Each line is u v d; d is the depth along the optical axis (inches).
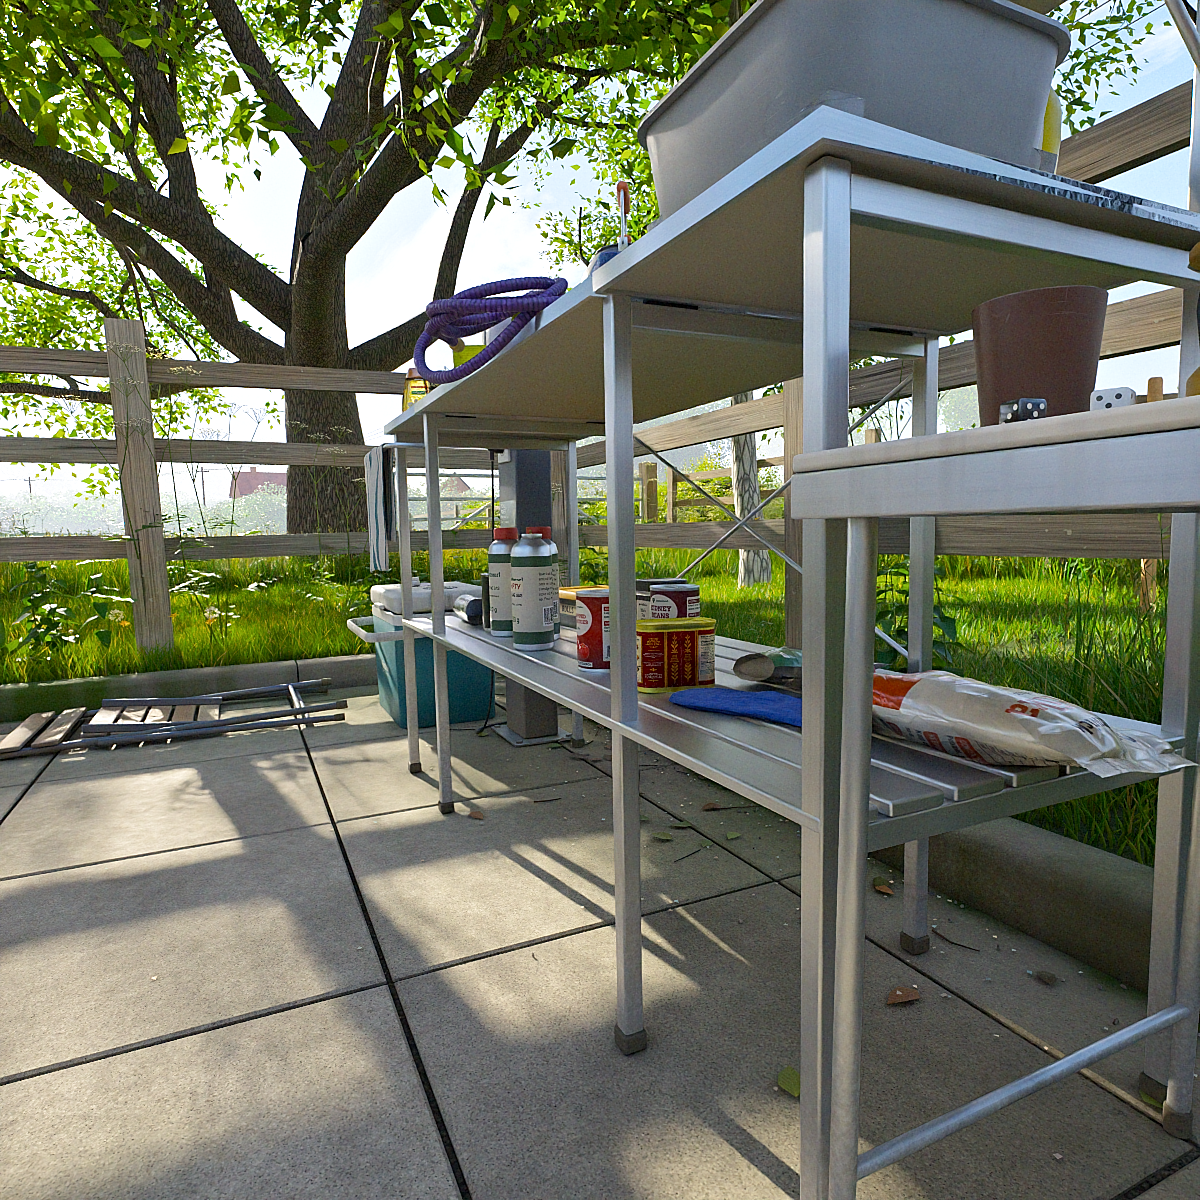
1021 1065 31.35
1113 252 23.86
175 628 150.98
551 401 54.50
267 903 46.55
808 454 18.38
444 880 49.16
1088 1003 35.27
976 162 20.08
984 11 21.26
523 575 49.44
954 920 42.90
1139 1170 26.18
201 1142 28.25
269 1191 26.07
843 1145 20.11
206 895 47.78
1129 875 39.37
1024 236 22.12
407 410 60.06
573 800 63.26
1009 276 28.84
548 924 43.38
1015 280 29.34
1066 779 24.89
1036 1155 26.89
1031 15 21.60
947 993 36.25
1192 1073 27.25
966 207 21.07
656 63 359.62
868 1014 34.82
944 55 20.99
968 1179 25.97
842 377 19.59
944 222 20.77
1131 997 35.65
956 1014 34.69
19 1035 34.61
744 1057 32.18
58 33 110.08
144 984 38.36
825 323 19.25
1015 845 43.32
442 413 58.43
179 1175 26.80
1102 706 59.81
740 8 204.17
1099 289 17.12
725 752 26.66
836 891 20.87
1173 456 11.27
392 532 61.27
